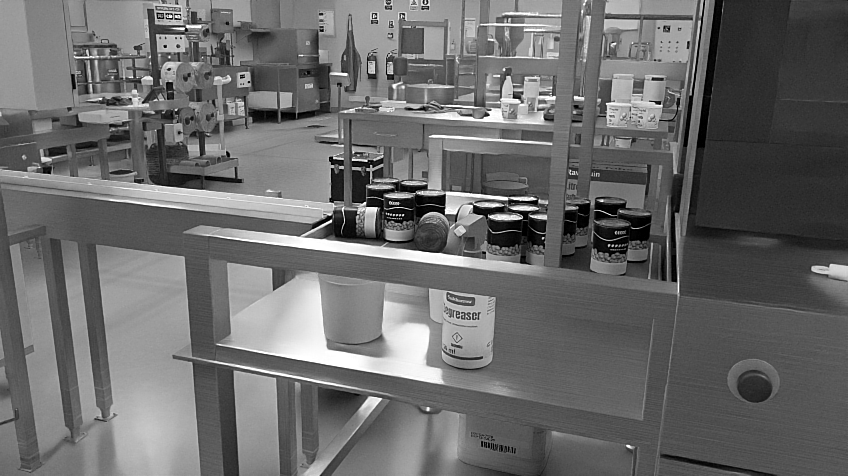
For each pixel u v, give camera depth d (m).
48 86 1.828
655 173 3.758
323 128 10.330
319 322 1.356
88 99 5.274
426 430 2.452
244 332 1.303
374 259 1.041
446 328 1.179
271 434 2.404
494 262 1.022
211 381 1.200
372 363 1.120
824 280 0.946
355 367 1.105
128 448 2.303
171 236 1.982
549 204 1.323
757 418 0.884
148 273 3.972
